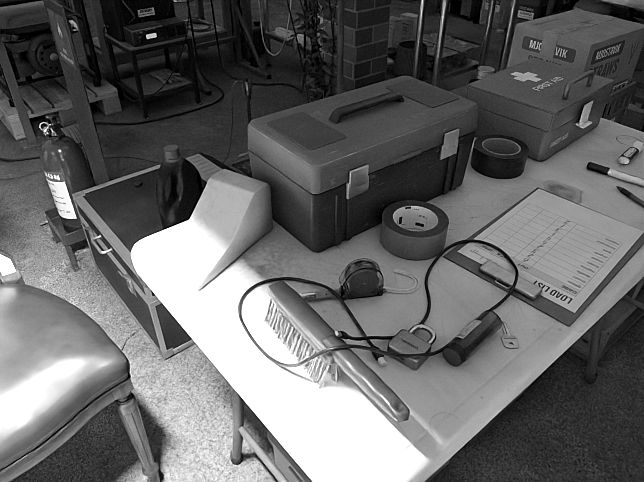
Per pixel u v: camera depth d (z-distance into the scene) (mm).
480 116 1231
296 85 3570
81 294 1897
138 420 1154
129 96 3412
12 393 926
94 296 1889
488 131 1232
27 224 2249
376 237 941
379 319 778
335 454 605
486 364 710
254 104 3304
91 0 3131
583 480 1339
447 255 896
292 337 749
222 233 868
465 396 669
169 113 3191
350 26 2628
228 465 1373
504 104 1172
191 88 3239
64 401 960
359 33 2632
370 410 652
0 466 897
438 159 981
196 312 788
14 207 2355
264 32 3732
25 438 908
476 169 1133
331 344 649
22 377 950
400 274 860
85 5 5441
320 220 859
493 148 1172
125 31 2923
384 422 638
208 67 3862
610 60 1600
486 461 1384
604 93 1247
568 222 975
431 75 3024
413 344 710
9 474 925
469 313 789
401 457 602
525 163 1119
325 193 831
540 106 1119
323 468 591
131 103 3317
